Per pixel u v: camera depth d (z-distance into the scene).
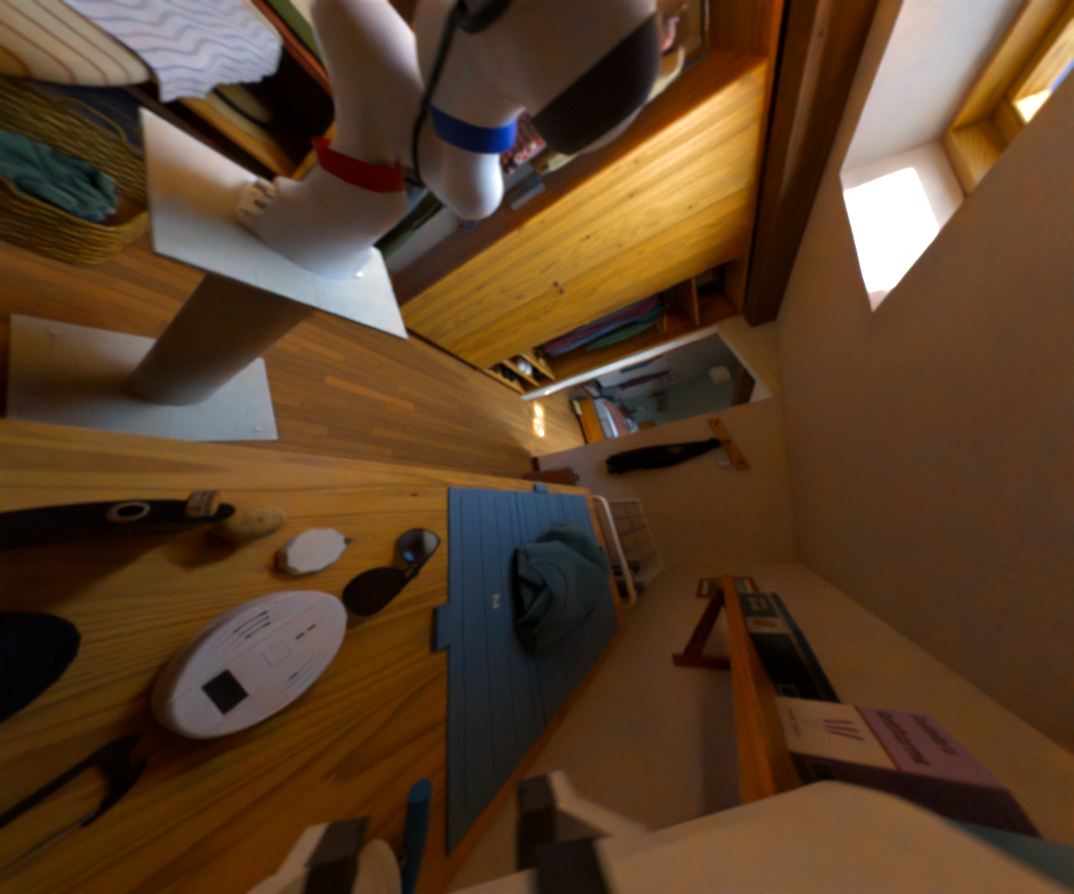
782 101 0.933
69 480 0.206
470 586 0.446
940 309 0.519
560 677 0.522
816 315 1.166
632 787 0.358
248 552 0.265
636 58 0.177
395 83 0.316
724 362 5.210
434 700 0.339
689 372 5.418
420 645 0.353
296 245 0.455
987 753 0.342
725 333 2.101
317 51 0.798
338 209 0.419
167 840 0.180
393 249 1.352
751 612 0.508
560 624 0.493
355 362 1.430
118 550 0.210
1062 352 0.336
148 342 0.841
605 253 1.451
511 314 1.778
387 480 0.412
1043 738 0.351
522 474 2.293
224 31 0.544
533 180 1.296
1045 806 0.282
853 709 0.326
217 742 0.209
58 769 0.164
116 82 0.366
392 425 1.449
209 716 0.192
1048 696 0.350
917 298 0.579
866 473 0.775
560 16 0.159
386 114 0.337
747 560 1.533
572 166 1.248
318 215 0.425
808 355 1.267
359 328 1.547
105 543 0.207
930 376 0.543
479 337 1.947
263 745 0.225
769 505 1.581
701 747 0.404
